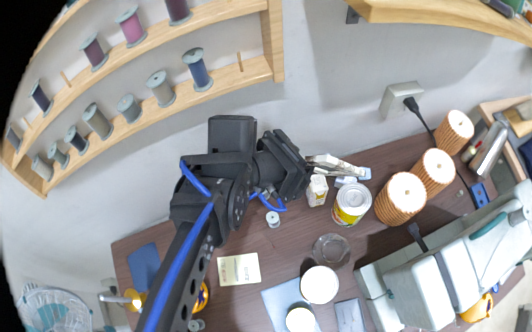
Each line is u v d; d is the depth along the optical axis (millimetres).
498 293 589
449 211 673
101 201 458
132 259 599
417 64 463
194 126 414
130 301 411
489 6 193
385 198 582
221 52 300
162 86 267
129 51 187
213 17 203
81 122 261
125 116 273
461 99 677
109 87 248
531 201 366
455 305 310
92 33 148
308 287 506
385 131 715
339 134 640
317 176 580
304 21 299
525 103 595
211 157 307
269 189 411
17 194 228
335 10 292
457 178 709
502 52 462
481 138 1194
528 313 1076
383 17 151
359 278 572
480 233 320
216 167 317
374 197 681
